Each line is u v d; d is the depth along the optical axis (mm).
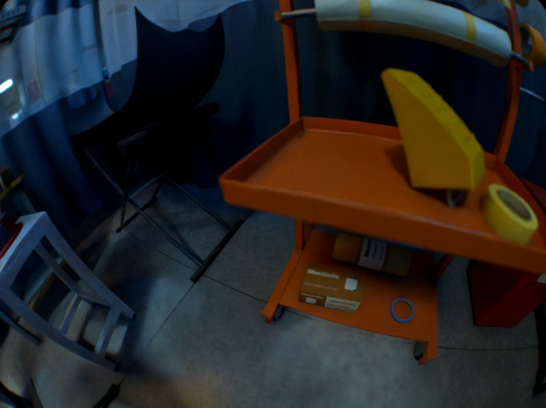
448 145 178
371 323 557
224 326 718
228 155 1057
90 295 668
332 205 204
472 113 432
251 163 324
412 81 204
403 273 623
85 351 400
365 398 441
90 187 1195
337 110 657
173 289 866
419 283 629
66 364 453
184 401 470
